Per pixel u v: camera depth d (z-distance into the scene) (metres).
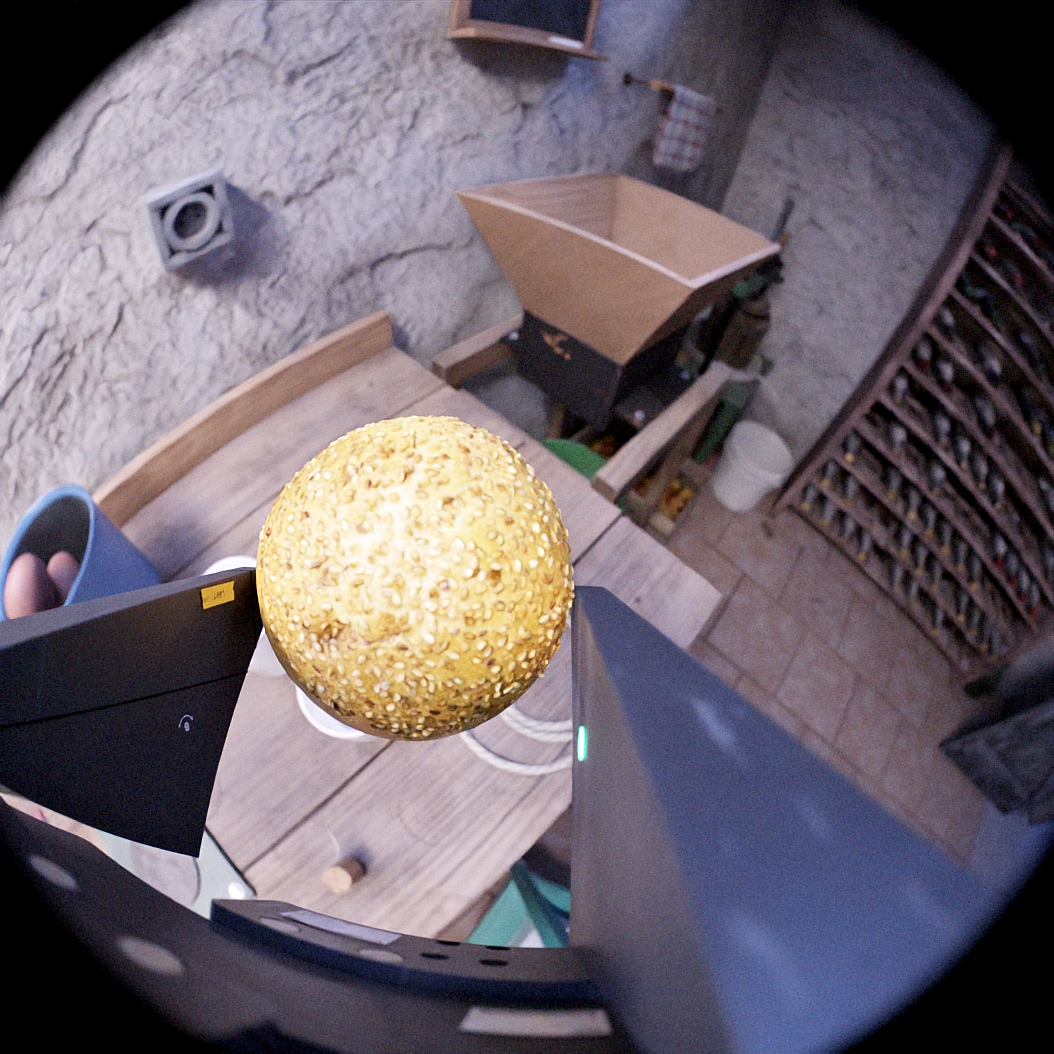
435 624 0.073
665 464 1.095
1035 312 0.512
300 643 0.075
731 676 1.272
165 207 0.232
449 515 0.075
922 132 0.522
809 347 1.386
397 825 0.300
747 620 1.389
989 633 1.105
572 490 0.511
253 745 0.313
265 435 0.505
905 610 1.485
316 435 0.513
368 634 0.073
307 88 0.262
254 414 0.500
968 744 0.946
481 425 0.551
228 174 0.280
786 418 1.650
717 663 1.293
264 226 0.363
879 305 1.079
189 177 0.246
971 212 0.504
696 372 1.305
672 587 0.457
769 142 0.954
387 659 0.073
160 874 0.205
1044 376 0.634
